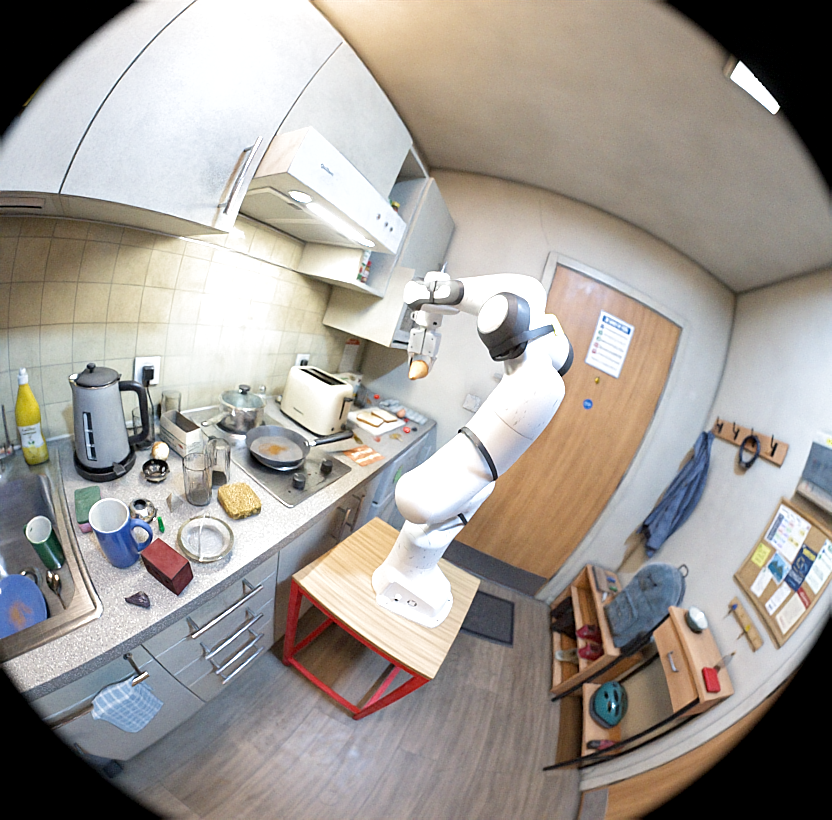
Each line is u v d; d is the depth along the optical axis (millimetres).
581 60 241
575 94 411
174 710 218
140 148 153
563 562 1402
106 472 350
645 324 1074
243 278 757
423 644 455
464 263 1424
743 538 403
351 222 576
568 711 607
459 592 635
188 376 711
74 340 320
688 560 694
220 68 145
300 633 917
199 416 749
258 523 494
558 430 1355
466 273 1430
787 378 324
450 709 689
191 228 379
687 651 279
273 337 1004
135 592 215
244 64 169
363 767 361
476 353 1477
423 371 929
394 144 644
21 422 171
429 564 527
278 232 785
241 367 913
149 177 202
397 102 800
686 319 946
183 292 584
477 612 1313
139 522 269
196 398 769
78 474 301
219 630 394
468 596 626
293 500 600
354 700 670
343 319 1197
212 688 384
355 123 477
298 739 419
